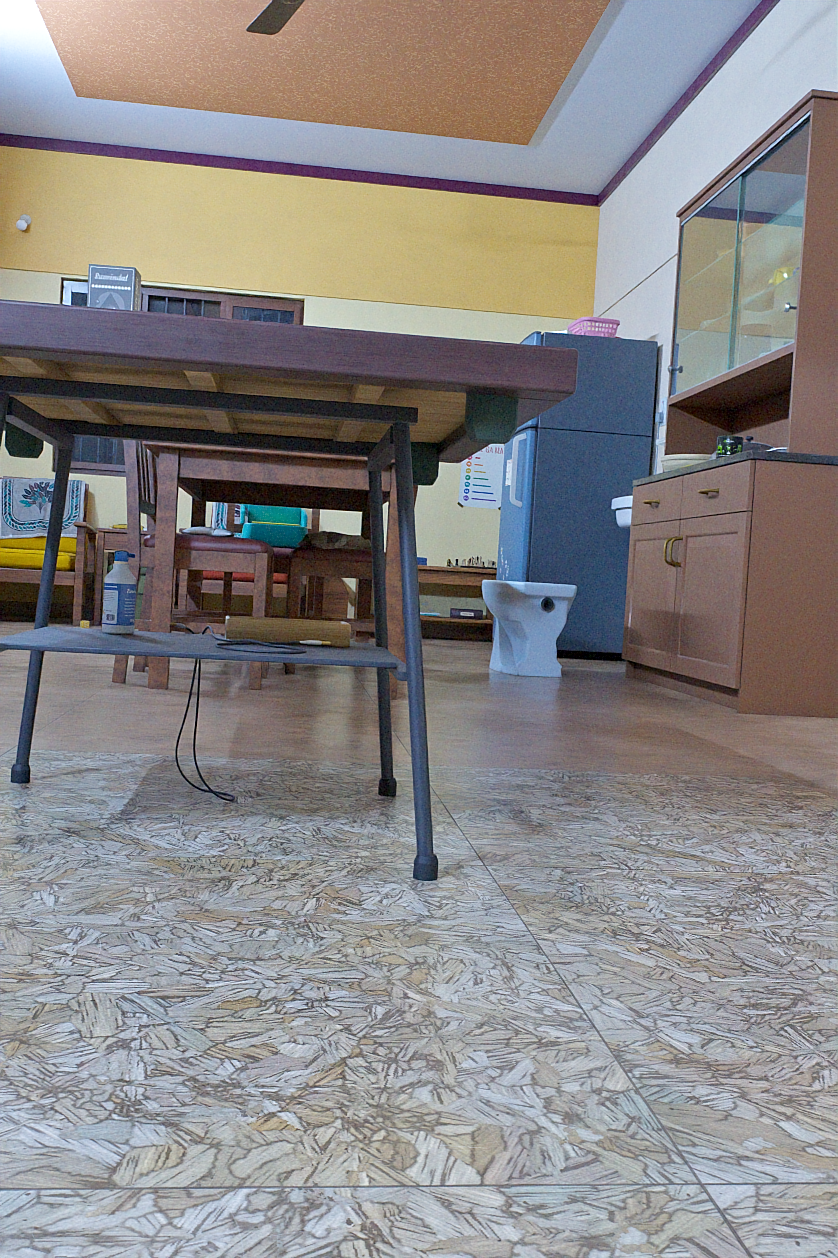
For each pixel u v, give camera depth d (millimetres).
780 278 4084
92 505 7069
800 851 1730
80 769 2051
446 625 7366
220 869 1431
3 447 6989
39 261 6954
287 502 4706
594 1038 965
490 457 7359
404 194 7206
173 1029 932
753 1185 739
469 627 7386
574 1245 660
